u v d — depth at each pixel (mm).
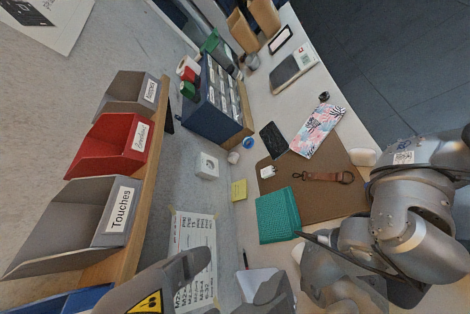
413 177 234
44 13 496
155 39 787
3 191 317
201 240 513
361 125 473
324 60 1751
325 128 512
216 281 498
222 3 1805
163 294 95
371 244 216
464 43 1167
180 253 178
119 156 311
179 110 693
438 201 216
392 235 199
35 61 431
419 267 191
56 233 321
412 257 189
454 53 1173
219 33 1895
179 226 481
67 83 451
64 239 324
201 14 1806
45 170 355
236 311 106
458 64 1143
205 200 589
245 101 807
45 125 386
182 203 520
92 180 293
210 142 750
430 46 1257
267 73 816
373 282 281
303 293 435
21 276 278
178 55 869
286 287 130
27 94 393
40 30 469
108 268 272
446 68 1165
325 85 588
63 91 437
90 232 347
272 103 726
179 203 513
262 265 521
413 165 238
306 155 521
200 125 666
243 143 697
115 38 624
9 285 289
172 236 457
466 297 312
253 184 644
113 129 397
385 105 1277
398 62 1332
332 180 462
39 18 482
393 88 1287
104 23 621
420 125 1129
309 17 2106
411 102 1197
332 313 347
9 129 353
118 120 376
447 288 322
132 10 761
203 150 693
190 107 649
